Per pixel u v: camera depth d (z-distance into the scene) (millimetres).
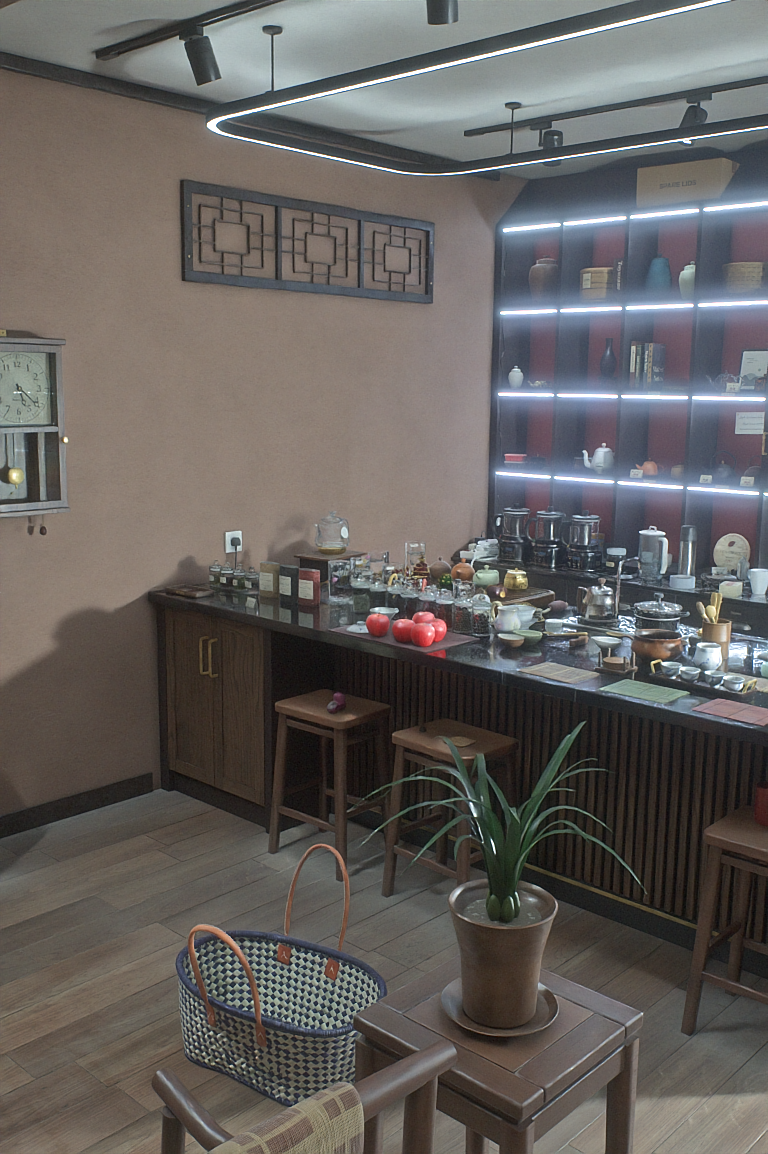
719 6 3212
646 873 3452
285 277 4802
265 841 4133
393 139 5015
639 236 5351
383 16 3336
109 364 4223
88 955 3299
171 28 3453
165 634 4502
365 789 4270
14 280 3903
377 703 3945
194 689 4419
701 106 4358
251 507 4825
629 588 5169
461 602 3834
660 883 3422
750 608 4776
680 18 3320
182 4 3251
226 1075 2736
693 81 4003
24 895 3677
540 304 5760
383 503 5435
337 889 3748
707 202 5023
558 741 3624
